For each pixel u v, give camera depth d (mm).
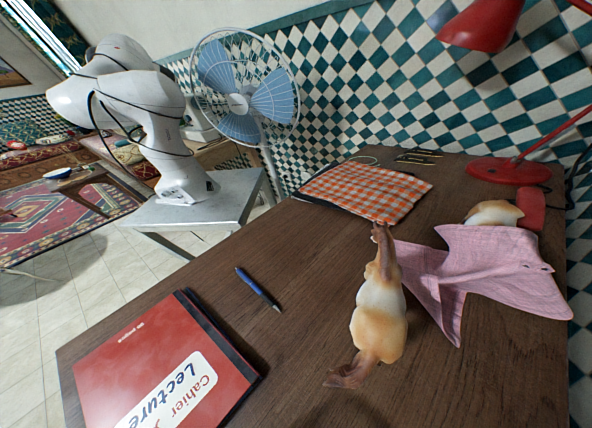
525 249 183
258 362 250
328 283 324
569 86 421
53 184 1537
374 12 506
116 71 409
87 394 238
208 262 396
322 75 705
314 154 1048
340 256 364
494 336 239
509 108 498
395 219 395
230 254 405
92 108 368
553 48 397
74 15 1380
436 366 225
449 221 397
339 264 351
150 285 1148
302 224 449
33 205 2275
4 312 1134
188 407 216
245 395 222
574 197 400
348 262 352
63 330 997
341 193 489
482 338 239
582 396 195
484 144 585
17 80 2828
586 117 439
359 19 533
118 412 221
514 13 314
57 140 3015
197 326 285
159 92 371
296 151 1116
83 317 1040
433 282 233
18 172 2884
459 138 610
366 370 160
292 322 283
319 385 225
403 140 716
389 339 164
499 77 468
